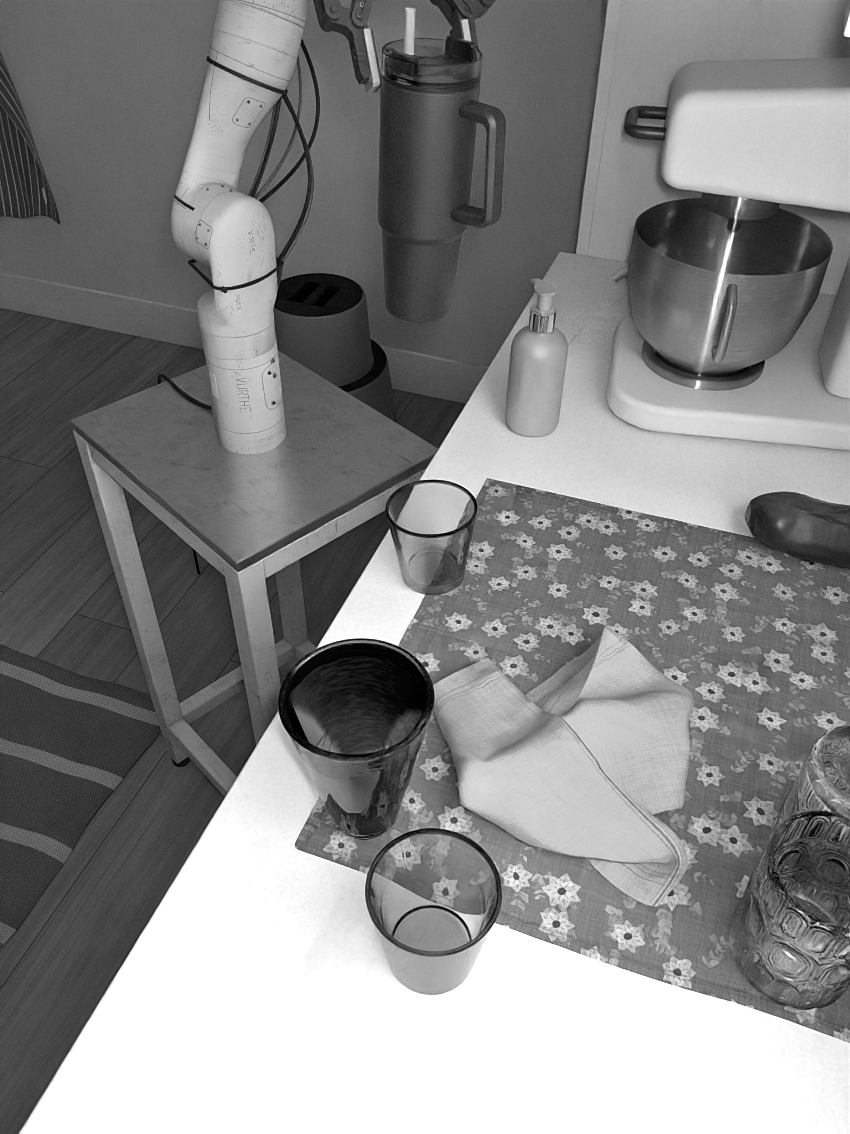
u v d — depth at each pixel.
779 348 1.003
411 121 0.652
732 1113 0.532
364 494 1.164
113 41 2.449
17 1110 1.352
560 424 1.059
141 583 1.478
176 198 1.039
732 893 0.632
